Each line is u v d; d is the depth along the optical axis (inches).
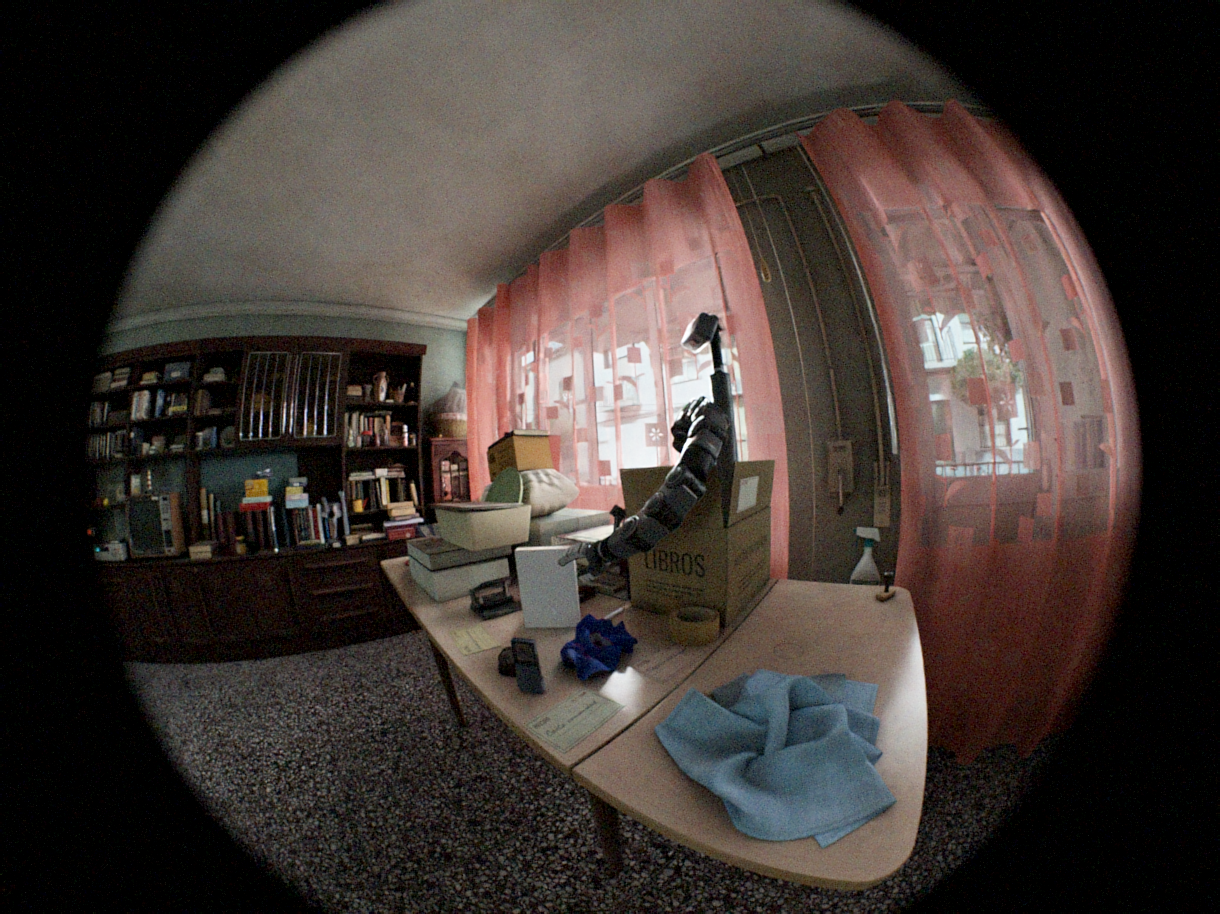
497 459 50.27
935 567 23.94
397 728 37.74
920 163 14.96
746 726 11.54
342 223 40.62
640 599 30.47
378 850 12.17
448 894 9.63
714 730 12.24
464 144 33.06
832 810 5.84
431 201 45.50
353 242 48.33
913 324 24.47
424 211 47.82
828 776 7.51
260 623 42.79
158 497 21.69
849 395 35.38
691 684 17.63
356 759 26.87
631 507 30.32
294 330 62.24
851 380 34.93
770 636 21.91
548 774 33.50
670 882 14.45
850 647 17.40
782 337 40.99
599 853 19.54
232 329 44.25
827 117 20.57
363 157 26.54
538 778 32.51
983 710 13.22
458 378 108.05
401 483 86.37
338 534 75.31
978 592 17.81
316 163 21.48
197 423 37.02
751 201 39.26
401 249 58.04
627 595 32.92
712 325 27.47
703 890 12.53
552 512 48.46
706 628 22.31
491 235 62.47
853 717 10.35
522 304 75.07
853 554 35.80
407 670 57.31
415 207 45.62
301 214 31.16
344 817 14.73
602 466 58.59
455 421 98.69
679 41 14.93
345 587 63.31
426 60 12.25
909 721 8.57
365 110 16.60
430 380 100.14
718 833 6.63
